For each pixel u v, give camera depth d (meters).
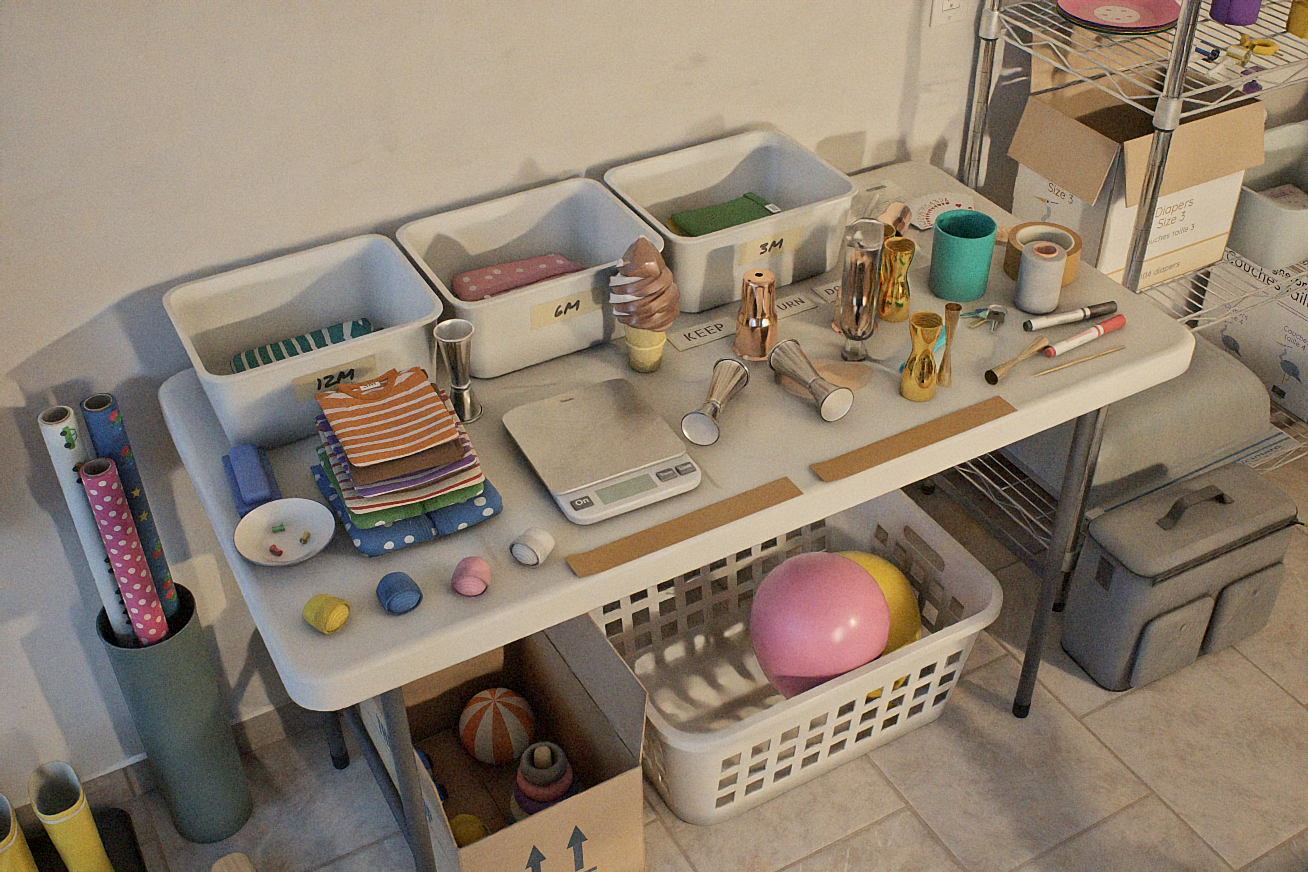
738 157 1.996
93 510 1.684
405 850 2.060
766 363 1.754
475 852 1.782
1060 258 1.789
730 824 2.088
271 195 1.720
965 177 2.273
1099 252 2.109
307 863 2.043
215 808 2.029
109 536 1.704
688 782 1.993
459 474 1.487
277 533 1.501
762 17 1.937
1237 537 2.173
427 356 1.658
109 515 1.683
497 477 1.584
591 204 1.893
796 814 2.101
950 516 2.635
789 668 1.995
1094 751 2.185
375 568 1.467
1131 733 2.212
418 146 1.784
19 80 1.498
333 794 2.142
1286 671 2.309
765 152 2.010
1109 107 2.239
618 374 1.740
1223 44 2.454
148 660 1.819
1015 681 2.304
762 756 2.011
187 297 1.691
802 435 1.637
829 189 1.913
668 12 1.858
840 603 1.970
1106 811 2.093
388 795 1.762
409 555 1.483
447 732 2.232
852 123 2.126
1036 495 2.679
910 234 2.005
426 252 1.823
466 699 2.219
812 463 1.595
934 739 2.211
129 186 1.624
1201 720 2.230
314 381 1.595
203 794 2.001
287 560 1.466
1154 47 2.222
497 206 1.843
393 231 1.833
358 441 1.466
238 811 2.070
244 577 1.459
